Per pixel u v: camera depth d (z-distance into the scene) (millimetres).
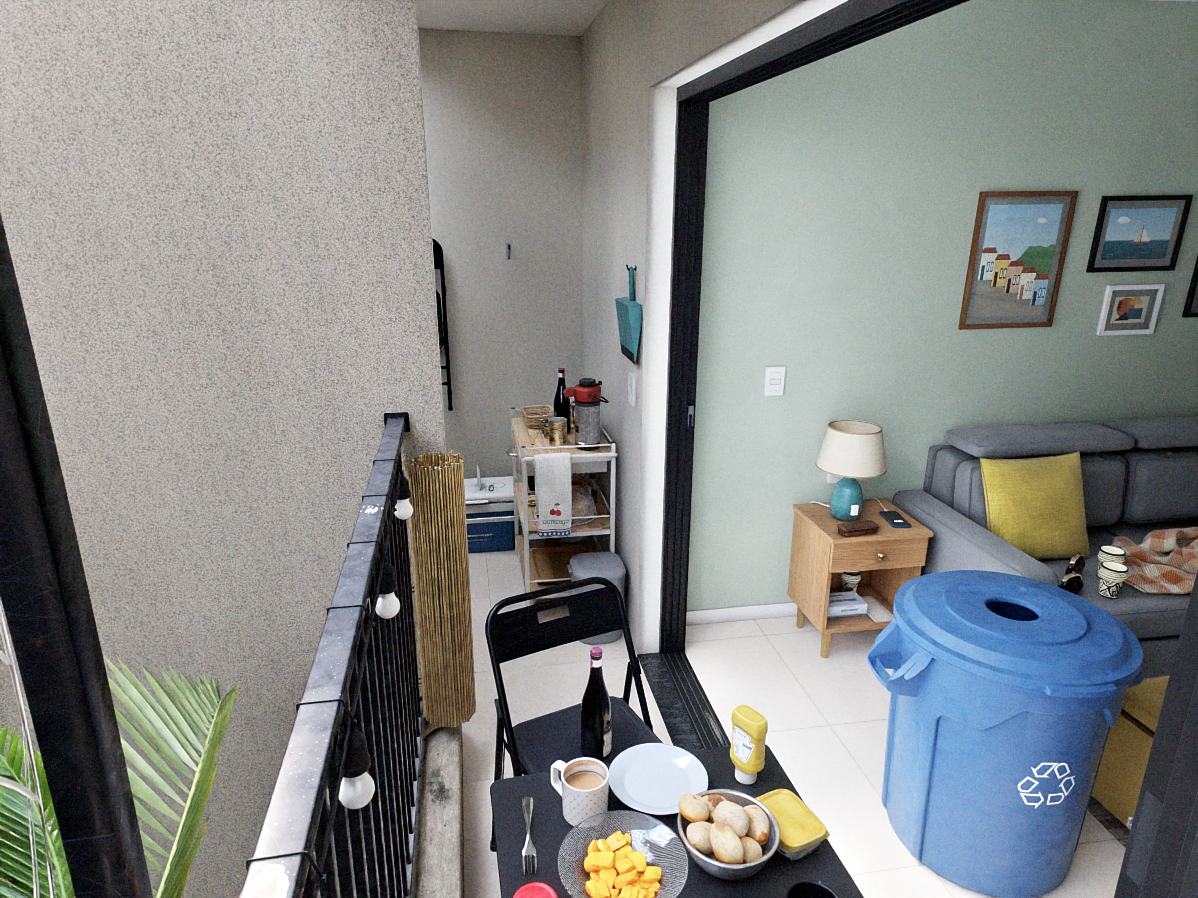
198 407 2138
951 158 3016
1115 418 3519
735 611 3469
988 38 2902
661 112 2587
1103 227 3212
